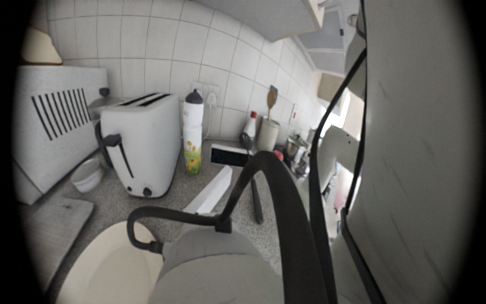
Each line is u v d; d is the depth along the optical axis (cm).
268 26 27.8
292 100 65.2
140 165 8.9
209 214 7.7
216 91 38.9
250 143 38.4
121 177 6.3
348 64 5.4
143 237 5.7
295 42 44.8
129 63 11.7
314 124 104.2
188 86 31.9
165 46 19.1
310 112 86.7
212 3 18.7
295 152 53.9
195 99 18.8
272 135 49.5
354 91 6.1
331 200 32.5
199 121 21.7
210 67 33.5
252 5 19.0
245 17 25.9
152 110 10.3
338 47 23.9
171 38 19.2
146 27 10.9
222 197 24.1
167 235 9.6
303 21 17.2
